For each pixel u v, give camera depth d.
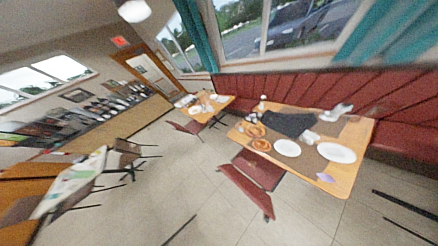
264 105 0.981
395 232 0.618
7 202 1.505
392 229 0.628
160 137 2.245
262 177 0.749
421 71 0.525
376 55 0.574
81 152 2.144
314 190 0.862
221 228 0.879
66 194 0.981
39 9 1.112
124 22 1.909
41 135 1.670
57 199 0.971
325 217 0.742
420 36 0.423
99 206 1.452
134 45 2.165
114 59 2.075
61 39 1.589
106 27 1.806
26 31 1.312
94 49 1.849
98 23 1.722
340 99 0.837
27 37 1.399
